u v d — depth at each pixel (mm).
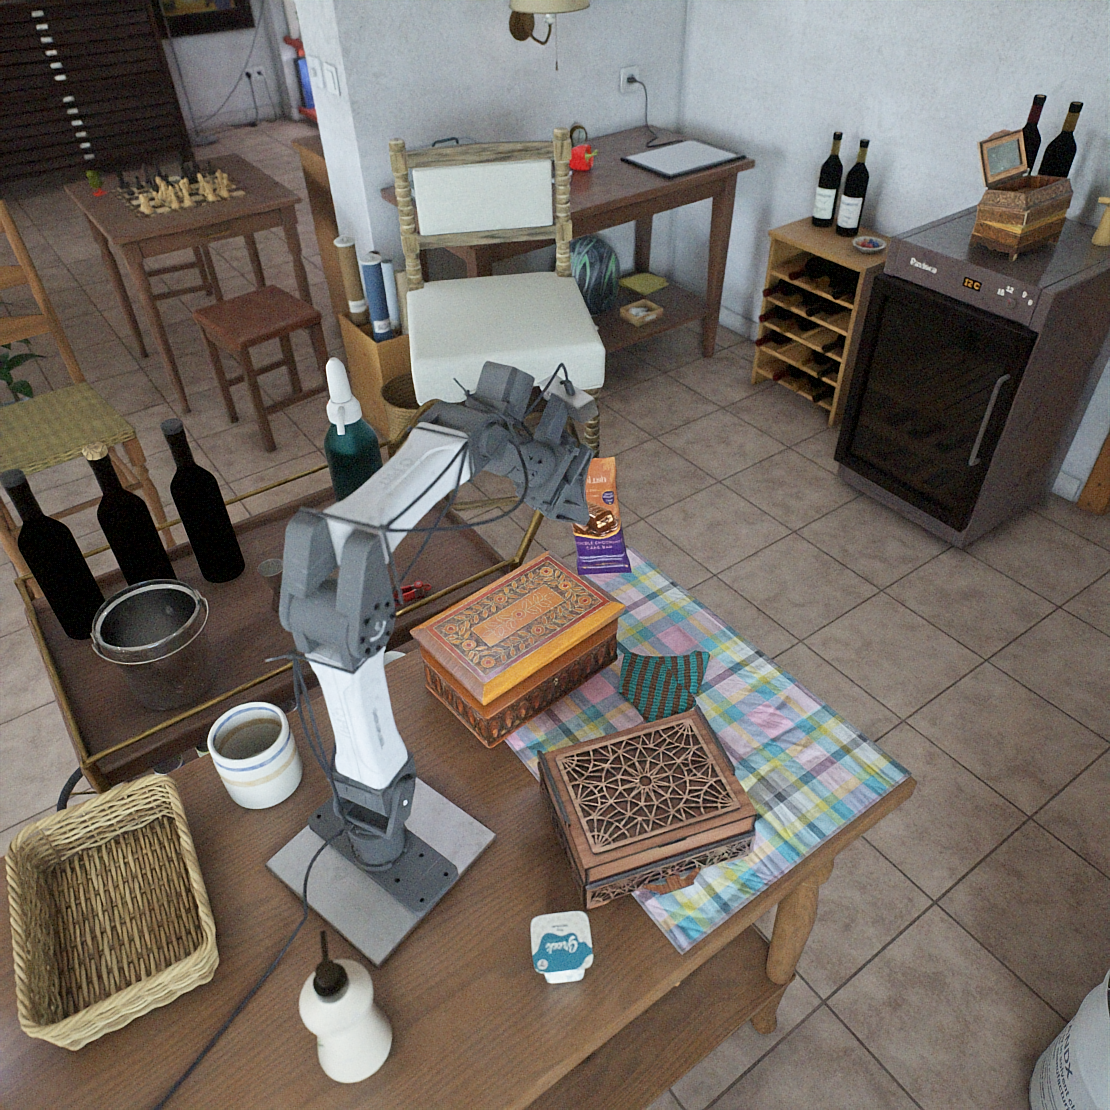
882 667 2342
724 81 3357
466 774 1161
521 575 1276
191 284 4324
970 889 1868
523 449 1036
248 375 2980
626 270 3872
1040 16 2404
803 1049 1639
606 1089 1398
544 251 3560
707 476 3017
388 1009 939
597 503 1140
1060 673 2314
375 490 844
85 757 1193
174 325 3986
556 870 1055
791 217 3346
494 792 1139
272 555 1617
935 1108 1564
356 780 984
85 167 5371
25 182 5531
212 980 967
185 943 993
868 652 2383
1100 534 2737
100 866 1067
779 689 1258
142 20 5166
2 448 2400
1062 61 2402
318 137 3398
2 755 2189
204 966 934
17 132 5104
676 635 1344
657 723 1102
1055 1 2362
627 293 3633
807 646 2405
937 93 2710
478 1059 900
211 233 3109
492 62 3022
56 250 4682
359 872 1048
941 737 2166
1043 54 2433
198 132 6106
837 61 2941
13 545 2428
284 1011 940
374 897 1023
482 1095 876
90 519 2908
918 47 2704
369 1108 870
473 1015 932
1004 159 2292
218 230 3117
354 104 2826
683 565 2669
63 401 2584
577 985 953
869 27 2806
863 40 2839
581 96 3292
